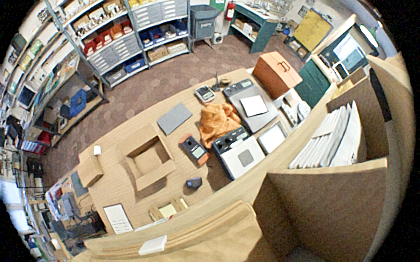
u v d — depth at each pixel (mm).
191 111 631
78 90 1328
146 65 1678
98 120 1460
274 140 620
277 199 138
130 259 70
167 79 1731
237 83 680
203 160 538
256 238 82
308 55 2067
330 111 198
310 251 75
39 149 817
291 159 157
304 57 2297
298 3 1268
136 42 1190
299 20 1678
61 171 1101
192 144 557
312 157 120
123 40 1038
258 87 673
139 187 414
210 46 2010
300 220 99
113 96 1592
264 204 136
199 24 1365
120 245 98
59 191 424
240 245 79
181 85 1714
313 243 71
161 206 486
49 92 585
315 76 1102
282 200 132
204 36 1642
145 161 537
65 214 383
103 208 430
